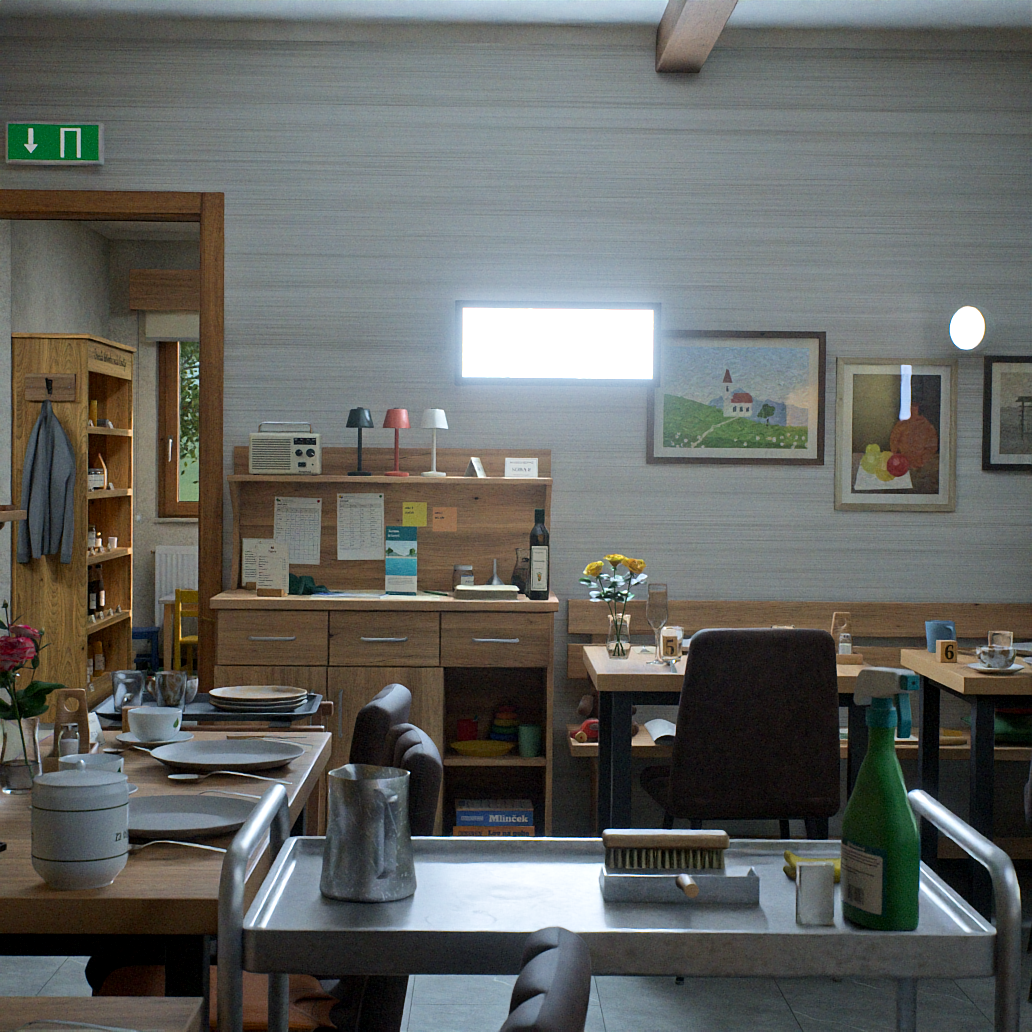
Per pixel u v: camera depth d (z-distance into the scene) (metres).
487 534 5.866
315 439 5.730
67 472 8.827
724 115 5.865
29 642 2.954
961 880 5.788
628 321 5.805
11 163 5.812
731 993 4.526
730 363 5.880
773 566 5.912
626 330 5.805
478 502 5.863
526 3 5.515
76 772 2.355
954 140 5.879
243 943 1.840
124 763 3.284
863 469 5.897
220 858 2.512
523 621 5.460
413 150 5.853
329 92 5.844
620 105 5.859
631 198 5.868
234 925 1.832
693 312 5.883
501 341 5.800
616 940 1.838
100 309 10.965
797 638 4.577
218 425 5.855
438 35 5.819
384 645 5.455
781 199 5.876
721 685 4.581
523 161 5.860
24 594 8.971
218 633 5.447
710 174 5.870
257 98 5.841
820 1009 4.402
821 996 4.509
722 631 4.572
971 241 5.889
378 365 5.872
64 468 8.828
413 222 5.860
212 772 3.191
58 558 8.968
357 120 5.848
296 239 5.856
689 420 5.884
